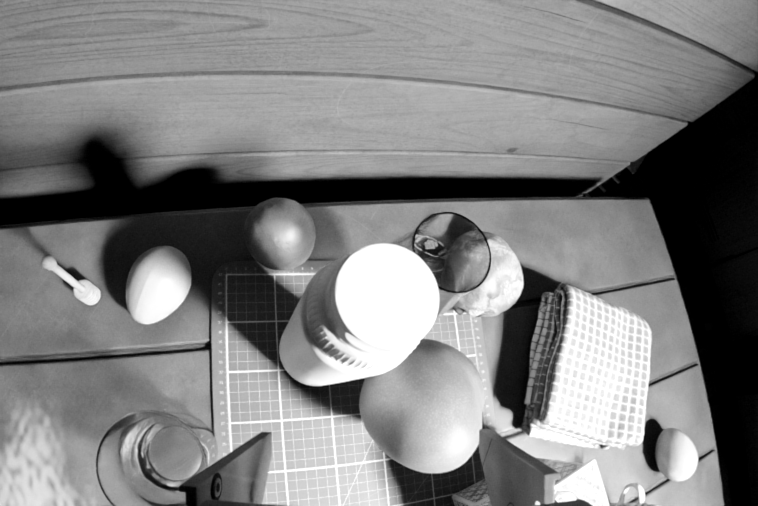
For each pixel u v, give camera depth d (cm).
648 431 49.9
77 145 40.9
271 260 39.1
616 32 37.5
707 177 135.2
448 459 29.1
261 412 38.5
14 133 35.8
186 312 40.0
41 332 35.1
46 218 54.5
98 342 36.6
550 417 40.2
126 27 28.6
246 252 43.8
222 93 39.2
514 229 54.3
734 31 36.9
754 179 116.3
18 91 31.1
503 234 53.6
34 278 36.5
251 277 42.7
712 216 134.8
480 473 41.9
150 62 32.9
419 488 39.8
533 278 52.6
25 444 31.2
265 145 49.6
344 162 57.1
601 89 47.7
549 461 39.0
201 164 50.7
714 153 130.8
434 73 41.8
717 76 45.8
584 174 73.9
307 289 23.0
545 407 41.5
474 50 39.0
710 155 132.6
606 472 46.2
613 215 61.2
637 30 37.2
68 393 34.2
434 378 31.9
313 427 39.3
